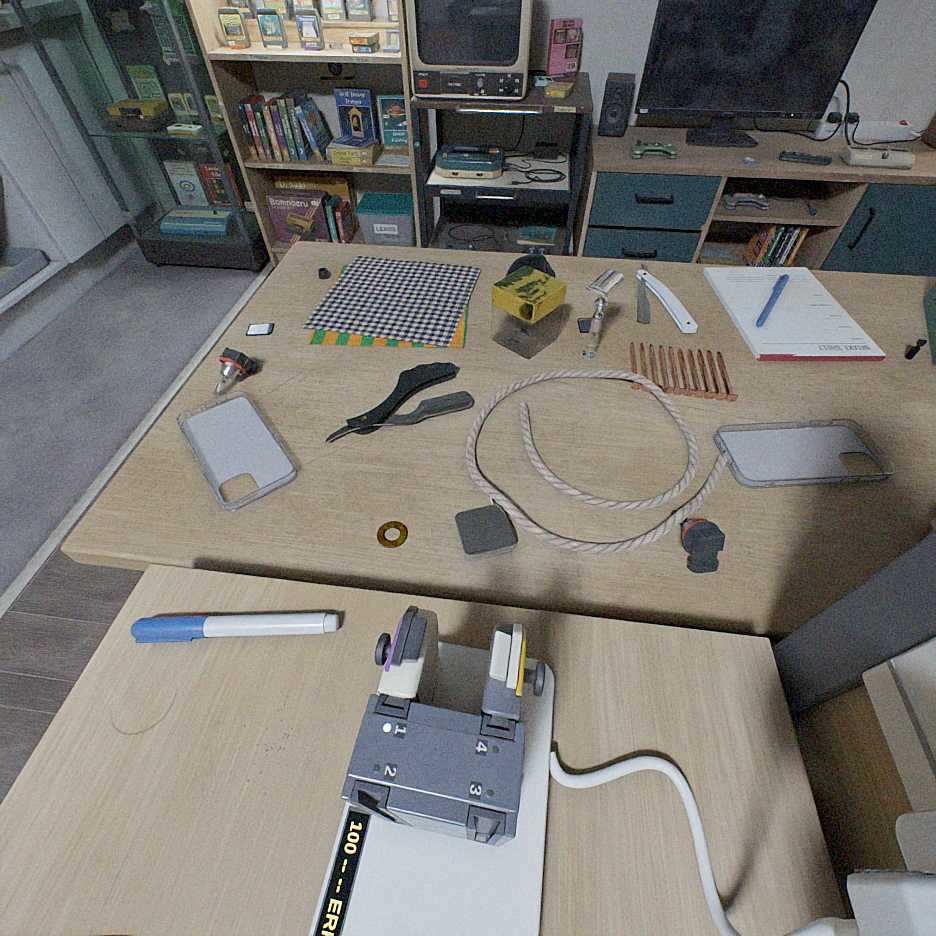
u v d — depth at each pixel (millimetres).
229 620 315
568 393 535
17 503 1352
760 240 1837
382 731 173
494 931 217
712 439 489
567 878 241
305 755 276
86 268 2063
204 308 1990
